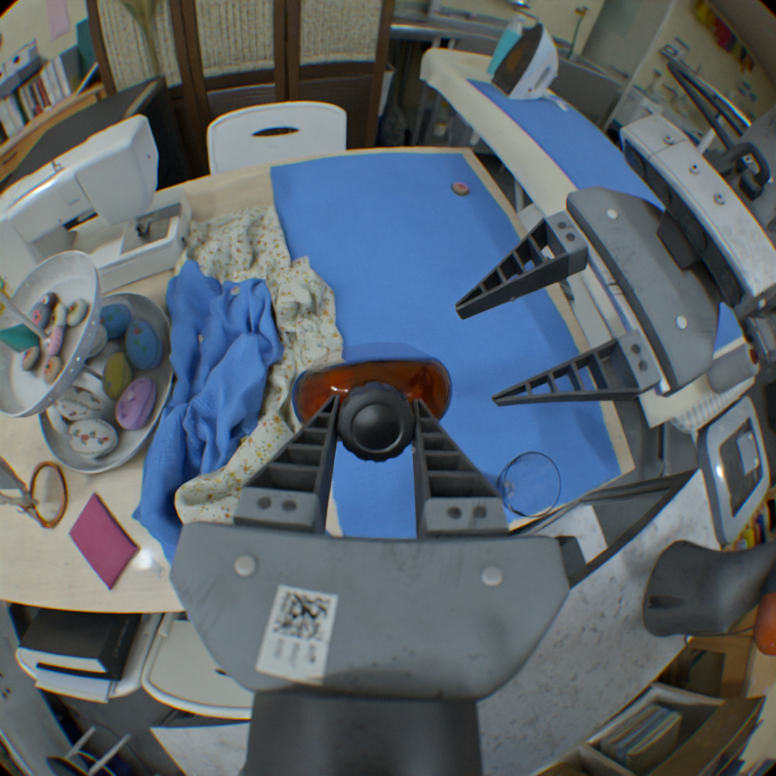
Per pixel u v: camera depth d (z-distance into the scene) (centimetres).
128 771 47.8
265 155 85.1
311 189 67.3
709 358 10.7
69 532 37.9
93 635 33.1
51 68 44.0
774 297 9.2
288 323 52.6
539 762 36.9
